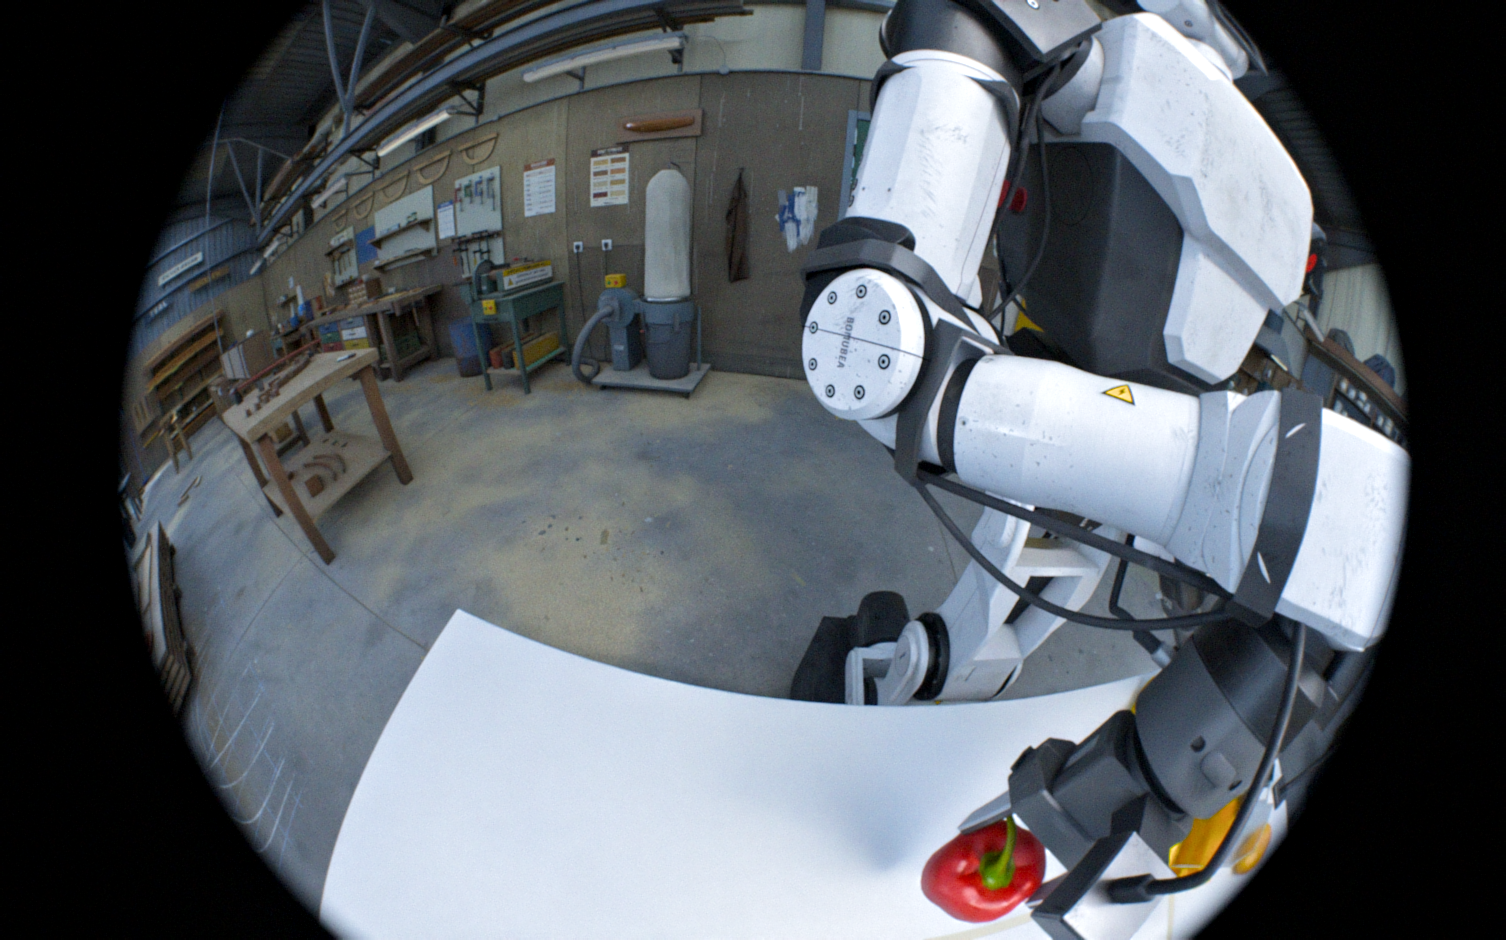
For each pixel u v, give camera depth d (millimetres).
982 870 112
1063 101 128
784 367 3023
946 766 295
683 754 309
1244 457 53
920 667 455
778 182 2250
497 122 1963
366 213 2304
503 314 2242
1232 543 55
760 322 2844
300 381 903
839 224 189
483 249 2628
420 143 1966
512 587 1202
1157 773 56
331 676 624
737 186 2217
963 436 161
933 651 462
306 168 1602
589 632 1111
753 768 303
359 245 2539
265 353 978
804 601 1307
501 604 1130
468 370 2821
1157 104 70
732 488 1831
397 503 1443
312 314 3049
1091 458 114
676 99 1936
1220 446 65
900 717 352
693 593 1302
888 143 159
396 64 1051
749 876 204
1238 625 55
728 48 1816
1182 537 81
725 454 2076
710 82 1851
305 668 575
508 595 1169
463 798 204
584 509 1613
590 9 945
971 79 118
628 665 1034
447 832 162
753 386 2895
